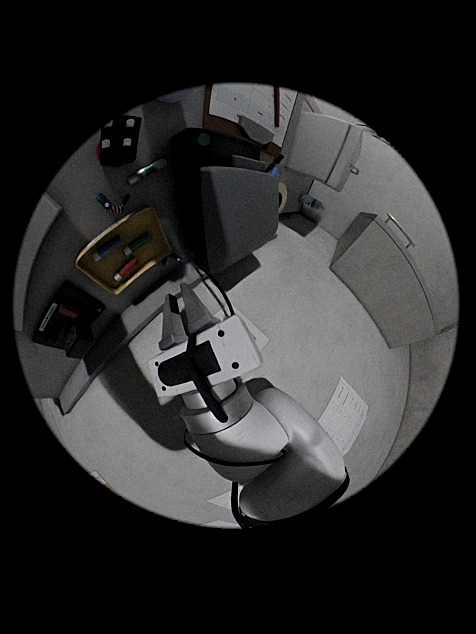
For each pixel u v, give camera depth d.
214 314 0.222
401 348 0.231
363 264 0.226
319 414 0.142
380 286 0.203
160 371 0.086
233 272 0.273
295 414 0.073
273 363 0.192
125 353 0.159
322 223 0.550
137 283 0.171
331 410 0.143
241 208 0.100
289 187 0.310
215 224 0.106
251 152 0.072
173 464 0.069
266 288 0.263
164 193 0.097
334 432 0.111
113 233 0.081
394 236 0.094
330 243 0.476
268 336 0.214
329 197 0.385
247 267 0.286
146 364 0.161
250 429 0.060
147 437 0.090
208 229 0.121
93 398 0.086
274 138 0.073
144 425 0.103
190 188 0.084
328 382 0.176
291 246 0.366
